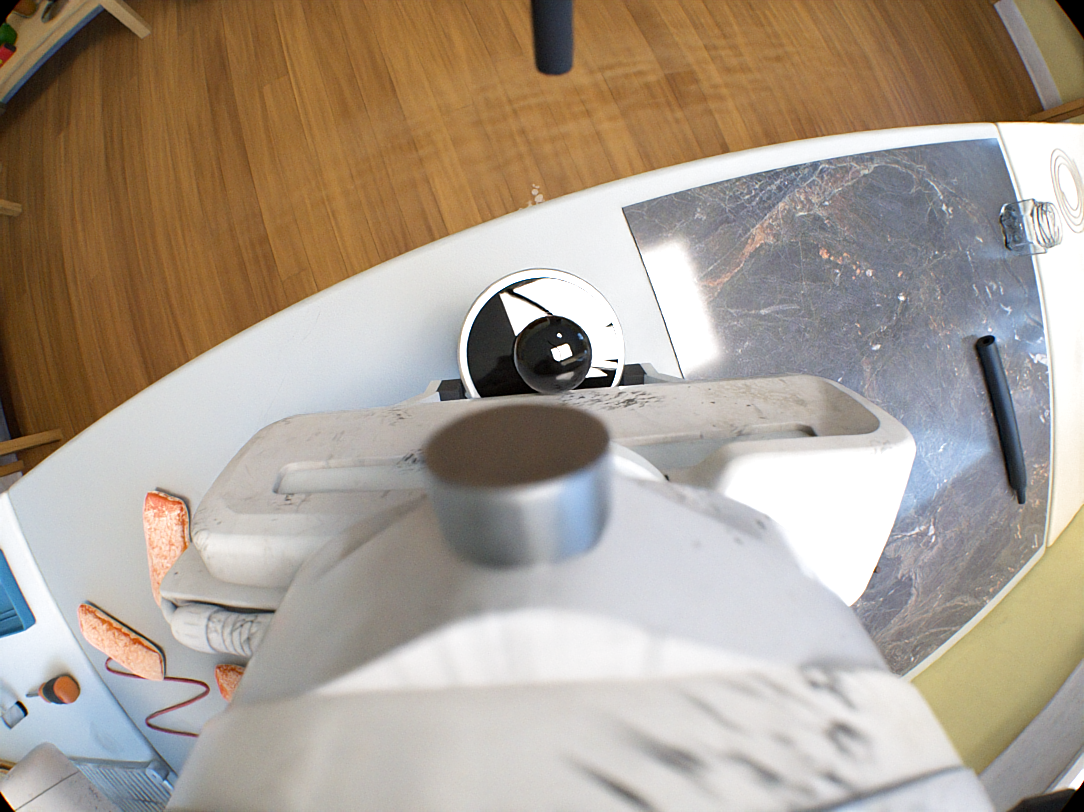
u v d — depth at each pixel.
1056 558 0.363
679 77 0.957
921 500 0.330
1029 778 0.164
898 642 0.354
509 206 0.976
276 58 0.864
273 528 0.088
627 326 0.291
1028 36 0.879
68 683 0.278
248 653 0.075
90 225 0.866
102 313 0.909
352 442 0.124
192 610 0.078
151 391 0.269
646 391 0.139
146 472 0.276
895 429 0.088
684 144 0.983
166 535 0.257
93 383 0.931
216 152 0.888
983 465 0.335
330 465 0.116
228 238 0.926
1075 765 0.126
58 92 0.760
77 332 0.905
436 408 0.140
